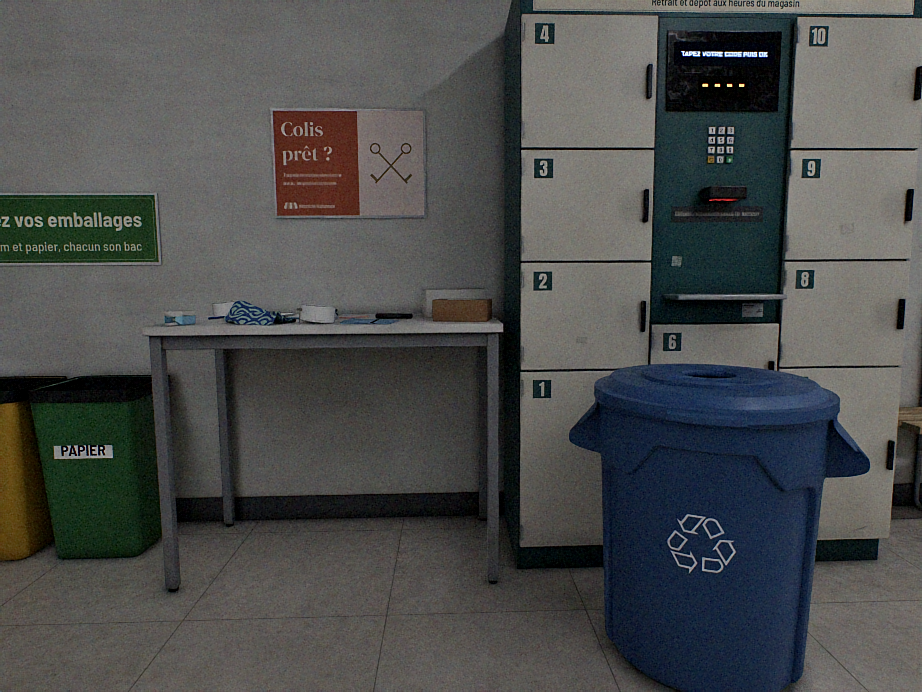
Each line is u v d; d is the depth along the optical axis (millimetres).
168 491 1854
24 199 2277
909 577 1958
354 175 2315
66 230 2296
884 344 1941
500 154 2334
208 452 2421
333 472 2450
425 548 2189
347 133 2297
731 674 1369
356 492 2464
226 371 2338
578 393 1919
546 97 1812
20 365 2352
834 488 1990
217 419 2407
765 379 1445
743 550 1324
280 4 2241
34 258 2303
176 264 2333
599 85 1814
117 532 2110
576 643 1617
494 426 1872
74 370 2363
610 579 1577
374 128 2299
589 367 1911
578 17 1790
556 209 1851
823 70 1836
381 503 2468
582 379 1915
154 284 2338
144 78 2251
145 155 2283
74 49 2230
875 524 2010
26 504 2112
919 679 1465
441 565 2059
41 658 1567
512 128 2036
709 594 1352
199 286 2345
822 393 1383
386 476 2461
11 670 1520
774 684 1391
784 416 1254
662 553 1395
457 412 2443
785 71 1851
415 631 1676
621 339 1905
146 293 2340
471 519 2448
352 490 2462
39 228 2291
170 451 1859
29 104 2246
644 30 1802
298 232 2337
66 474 2069
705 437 1292
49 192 2284
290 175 2306
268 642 1630
